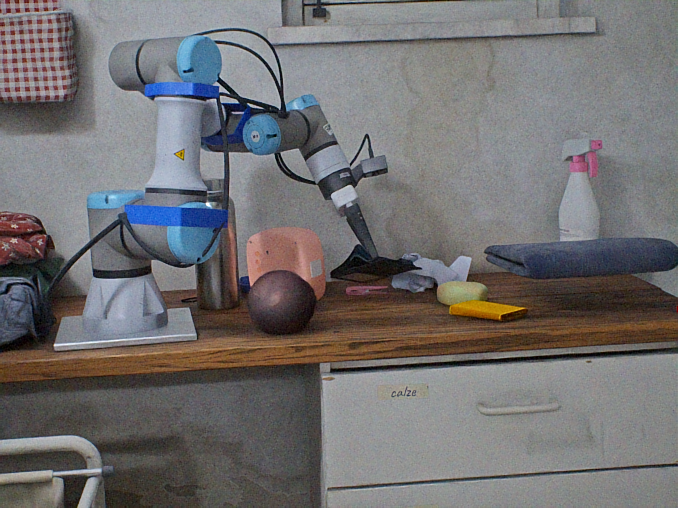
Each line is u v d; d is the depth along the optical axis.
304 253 1.780
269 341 1.587
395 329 1.632
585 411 1.637
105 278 1.635
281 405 2.093
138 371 1.551
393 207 2.056
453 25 1.992
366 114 2.024
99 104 1.975
